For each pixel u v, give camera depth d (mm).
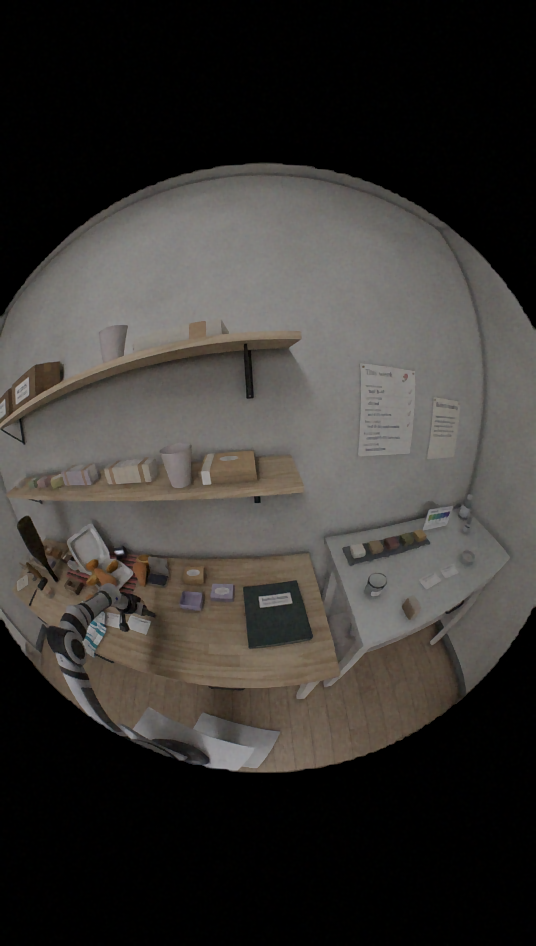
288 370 676
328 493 850
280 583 777
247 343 478
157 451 755
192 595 731
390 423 750
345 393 709
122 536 899
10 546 702
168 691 734
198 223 406
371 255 482
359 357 661
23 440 650
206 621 634
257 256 506
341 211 370
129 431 719
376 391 704
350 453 792
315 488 839
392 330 616
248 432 748
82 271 392
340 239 459
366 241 449
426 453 808
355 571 715
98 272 428
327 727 489
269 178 237
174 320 586
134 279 491
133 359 426
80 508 835
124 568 804
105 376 564
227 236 456
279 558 924
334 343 643
